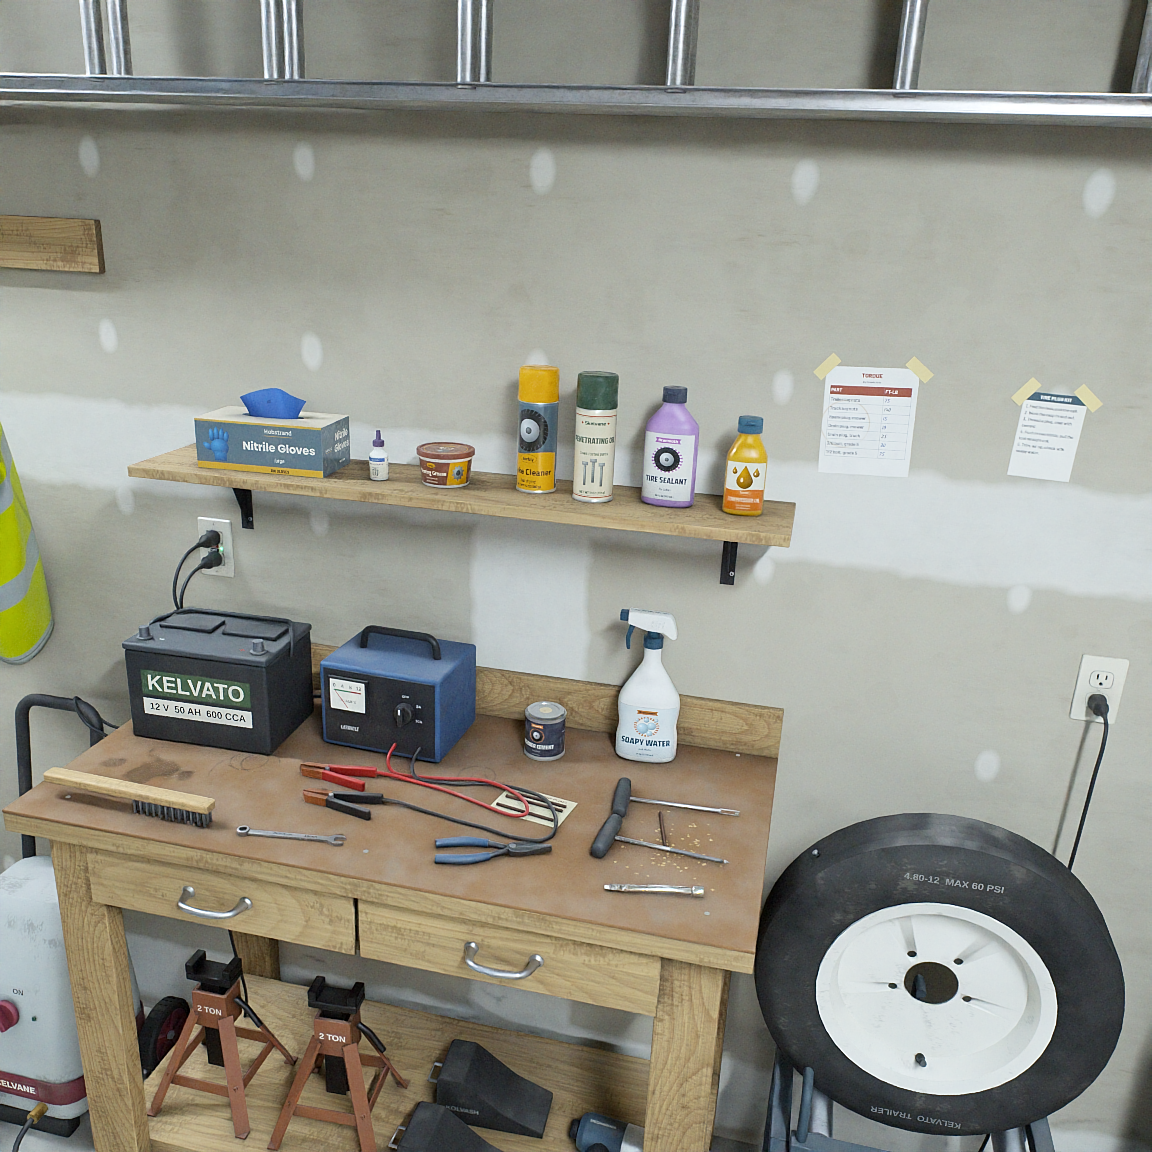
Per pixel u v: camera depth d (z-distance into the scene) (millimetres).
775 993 1604
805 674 1802
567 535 1824
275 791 1672
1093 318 1524
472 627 1925
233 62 1700
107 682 2167
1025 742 1749
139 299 1873
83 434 1990
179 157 1772
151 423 1948
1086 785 1748
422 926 1497
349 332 1800
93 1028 1757
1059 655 1690
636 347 1693
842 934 1550
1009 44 1442
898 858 1492
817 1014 1608
